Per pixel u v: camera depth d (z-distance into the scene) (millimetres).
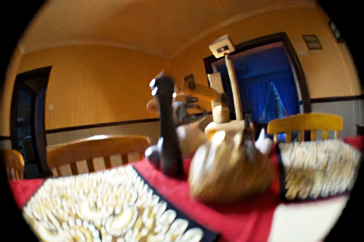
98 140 337
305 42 381
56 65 667
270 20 646
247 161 113
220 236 59
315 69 417
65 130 901
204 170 128
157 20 1141
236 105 689
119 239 52
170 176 214
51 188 76
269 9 533
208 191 110
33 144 672
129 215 96
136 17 968
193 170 146
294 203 53
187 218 95
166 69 2288
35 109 754
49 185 79
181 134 291
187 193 155
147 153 276
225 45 603
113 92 1488
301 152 152
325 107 402
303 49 463
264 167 102
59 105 827
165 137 219
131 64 1698
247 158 121
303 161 116
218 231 66
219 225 77
